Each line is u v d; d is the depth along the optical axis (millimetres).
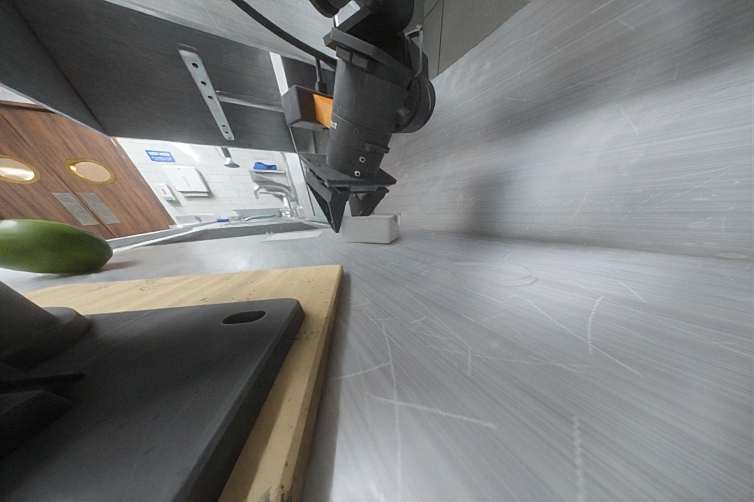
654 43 129
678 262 133
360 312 91
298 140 792
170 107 640
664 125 136
